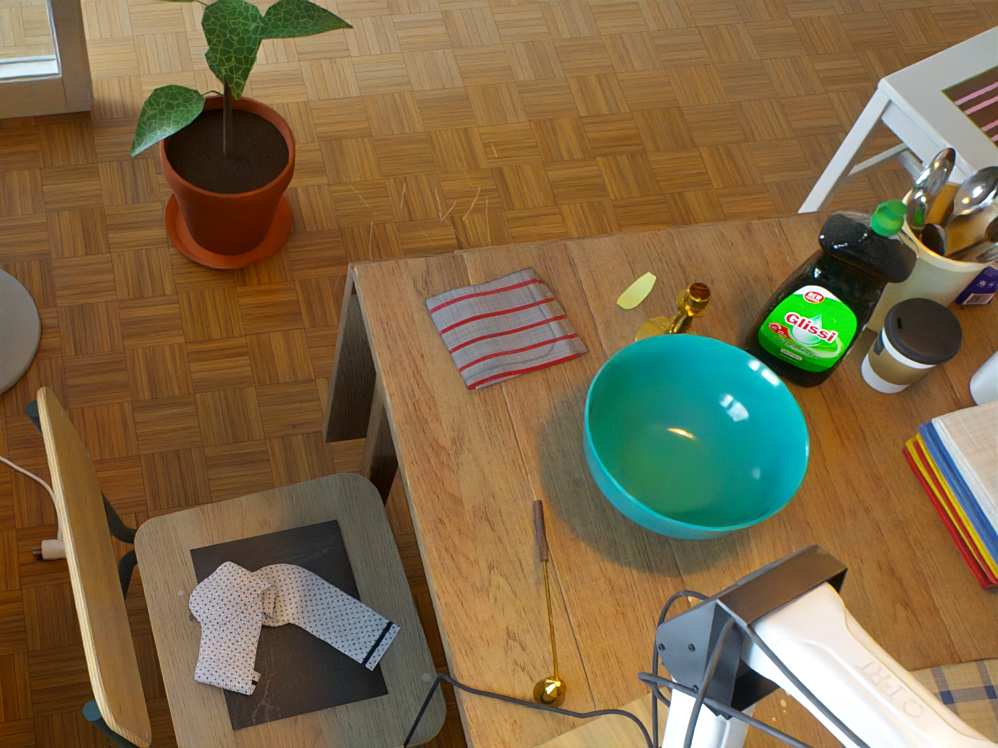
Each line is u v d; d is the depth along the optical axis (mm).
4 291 2292
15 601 2054
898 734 730
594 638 1279
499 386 1406
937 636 1306
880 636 1301
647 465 1362
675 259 1503
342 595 1601
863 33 2778
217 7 1832
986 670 1282
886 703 742
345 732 1528
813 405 1423
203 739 1512
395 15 2705
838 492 1375
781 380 1306
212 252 2383
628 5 2767
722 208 2527
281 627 1580
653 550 1328
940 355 1342
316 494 1670
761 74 2701
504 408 1394
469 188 2506
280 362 2294
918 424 1421
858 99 2687
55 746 1953
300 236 2424
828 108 2670
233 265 2366
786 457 1305
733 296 1484
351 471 2203
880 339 1387
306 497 1667
